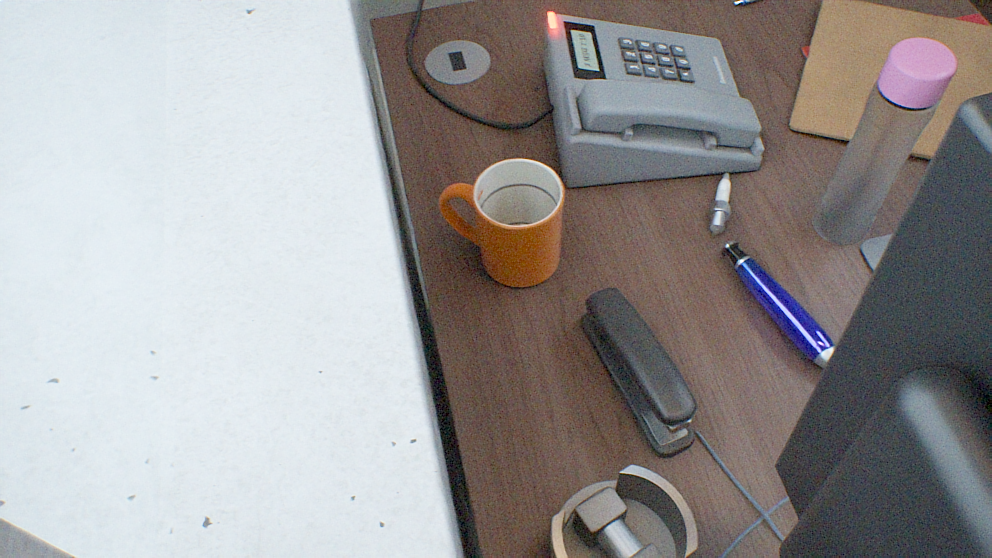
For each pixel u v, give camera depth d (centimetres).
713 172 79.6
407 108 87.6
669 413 59.9
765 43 91.0
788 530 60.3
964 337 27.5
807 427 44.4
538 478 63.4
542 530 61.1
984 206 24.6
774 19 93.3
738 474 62.9
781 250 74.8
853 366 36.6
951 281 27.4
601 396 67.2
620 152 76.0
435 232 77.7
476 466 64.2
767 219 76.9
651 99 73.9
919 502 27.3
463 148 83.8
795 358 68.4
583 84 78.6
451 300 73.2
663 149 76.3
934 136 80.8
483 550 60.4
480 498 62.7
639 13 95.0
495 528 61.3
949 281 27.5
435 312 72.5
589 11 95.6
